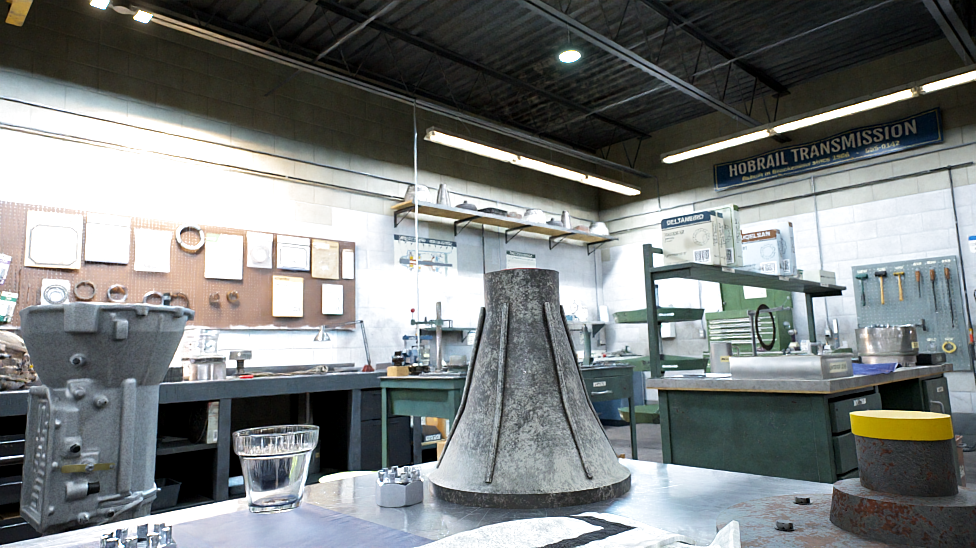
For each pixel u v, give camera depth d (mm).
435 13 5668
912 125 6569
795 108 7491
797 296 7324
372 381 5083
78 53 4866
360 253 6419
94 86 4913
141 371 1943
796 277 3084
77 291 4647
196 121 5420
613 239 8834
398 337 6629
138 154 5070
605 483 647
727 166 7969
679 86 5824
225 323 5358
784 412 2060
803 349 6804
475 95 7514
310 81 6247
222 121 5578
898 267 6603
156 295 5010
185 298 5158
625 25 5998
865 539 411
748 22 6066
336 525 576
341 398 5210
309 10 5535
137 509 1918
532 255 8289
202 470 4382
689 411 2299
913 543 396
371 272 6486
